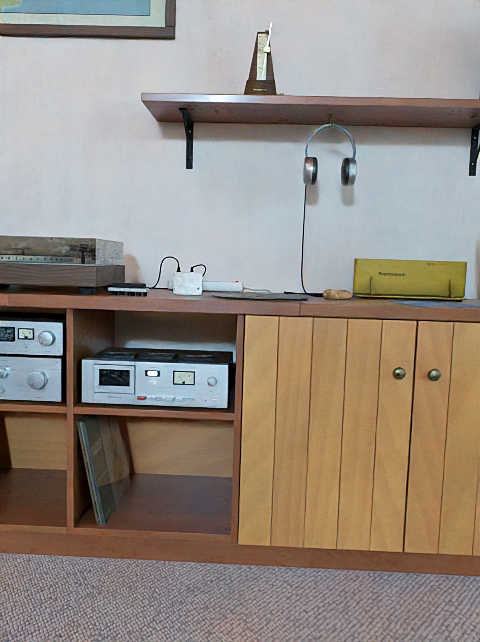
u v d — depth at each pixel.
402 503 1.599
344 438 1.587
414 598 1.536
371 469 1.593
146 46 2.011
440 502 1.595
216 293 1.766
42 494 1.890
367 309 1.536
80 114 2.043
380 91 1.996
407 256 2.050
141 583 1.568
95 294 1.641
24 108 2.049
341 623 1.420
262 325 1.563
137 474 2.090
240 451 1.649
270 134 2.025
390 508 1.602
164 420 2.079
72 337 1.608
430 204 2.029
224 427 2.073
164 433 2.084
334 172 2.030
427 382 1.562
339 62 1.991
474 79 1.980
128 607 1.459
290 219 2.053
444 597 1.545
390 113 1.829
